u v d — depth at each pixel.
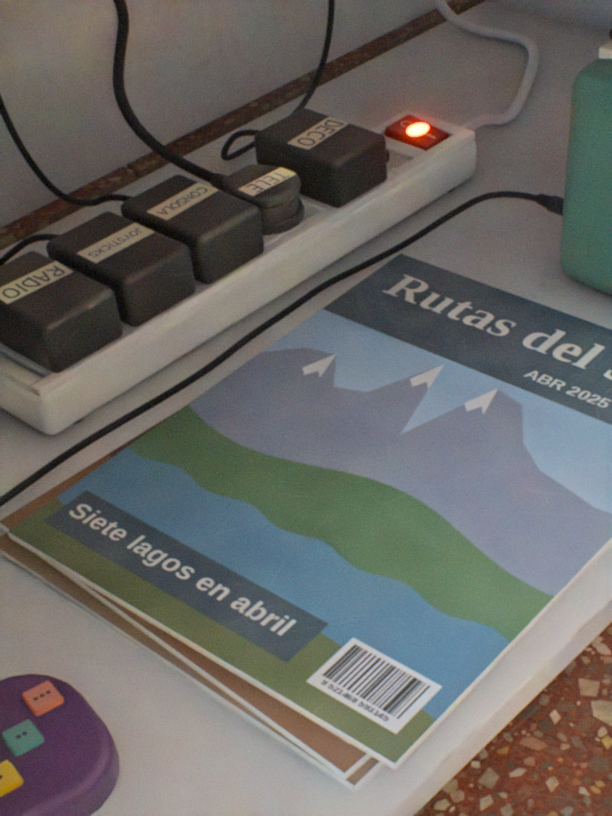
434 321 0.666
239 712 0.501
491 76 0.903
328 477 0.582
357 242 0.736
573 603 0.536
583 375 0.626
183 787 0.480
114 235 0.650
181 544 0.555
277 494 0.575
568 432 0.595
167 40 0.815
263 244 0.680
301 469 0.587
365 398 0.622
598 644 0.626
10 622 0.546
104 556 0.552
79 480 0.597
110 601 0.539
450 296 0.682
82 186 0.818
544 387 0.621
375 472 0.582
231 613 0.524
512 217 0.763
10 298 0.613
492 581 0.529
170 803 0.475
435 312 0.672
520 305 0.672
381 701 0.487
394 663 0.500
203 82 0.854
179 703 0.509
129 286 0.622
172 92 0.838
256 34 0.869
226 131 0.872
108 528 0.565
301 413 0.617
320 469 0.586
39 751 0.471
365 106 0.880
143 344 0.646
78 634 0.539
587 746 0.583
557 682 0.610
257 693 0.499
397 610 0.520
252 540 0.555
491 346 0.647
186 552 0.551
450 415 0.609
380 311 0.675
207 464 0.593
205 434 0.609
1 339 0.631
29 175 0.785
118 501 0.578
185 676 0.516
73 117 0.789
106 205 0.801
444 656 0.501
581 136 0.638
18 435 0.639
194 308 0.663
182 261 0.640
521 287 0.709
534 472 0.576
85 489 0.585
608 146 0.630
